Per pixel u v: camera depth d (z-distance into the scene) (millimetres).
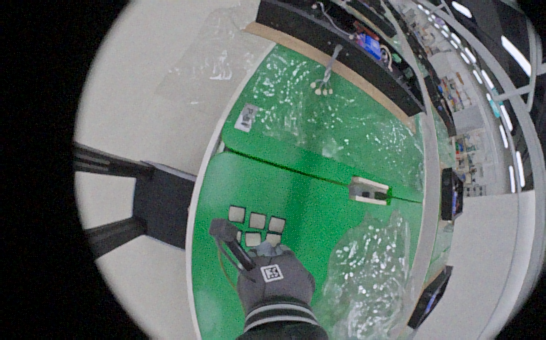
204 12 777
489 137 4253
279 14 296
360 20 543
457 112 4183
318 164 358
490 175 3938
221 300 166
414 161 636
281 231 279
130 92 400
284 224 287
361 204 408
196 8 700
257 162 286
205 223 206
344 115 434
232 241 98
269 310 54
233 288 193
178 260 523
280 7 270
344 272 338
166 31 532
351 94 472
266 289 78
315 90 395
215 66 896
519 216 287
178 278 463
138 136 490
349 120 441
